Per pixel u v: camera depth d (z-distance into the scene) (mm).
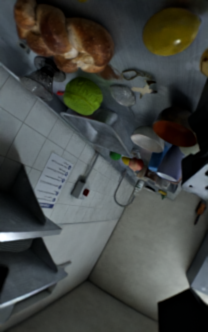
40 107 605
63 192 961
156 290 1936
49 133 702
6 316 443
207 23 137
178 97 311
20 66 434
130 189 2328
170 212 2215
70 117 661
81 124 734
